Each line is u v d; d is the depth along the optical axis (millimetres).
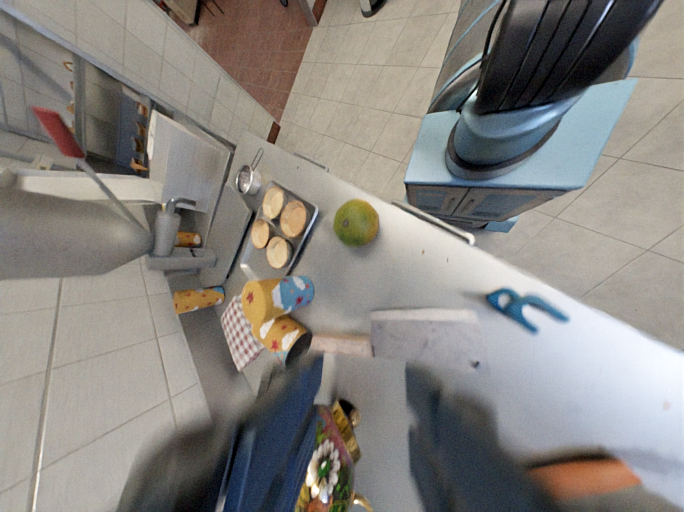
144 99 1034
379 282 250
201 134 661
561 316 116
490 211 538
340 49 1327
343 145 1311
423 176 467
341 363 288
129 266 579
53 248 252
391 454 240
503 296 174
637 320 602
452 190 466
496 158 327
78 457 267
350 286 278
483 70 250
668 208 570
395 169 1085
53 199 265
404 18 1054
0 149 671
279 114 1761
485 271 182
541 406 160
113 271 536
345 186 284
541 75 198
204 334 504
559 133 331
